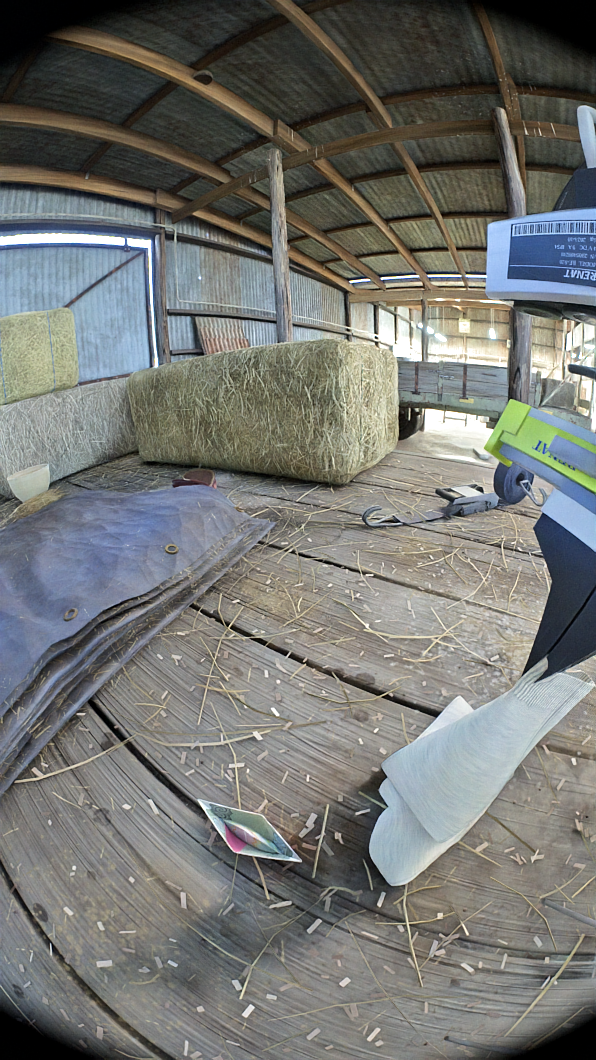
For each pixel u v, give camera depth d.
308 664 0.345
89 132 0.826
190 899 0.127
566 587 0.101
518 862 0.128
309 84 0.848
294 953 0.095
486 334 9.888
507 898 0.105
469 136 1.177
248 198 2.353
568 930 0.061
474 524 0.610
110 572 0.371
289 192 2.524
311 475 0.825
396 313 8.282
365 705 0.286
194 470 0.768
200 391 0.885
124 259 2.465
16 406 0.870
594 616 0.088
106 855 0.145
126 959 0.071
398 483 0.832
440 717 0.256
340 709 0.284
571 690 0.119
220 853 0.164
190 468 1.062
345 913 0.122
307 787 0.216
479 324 9.850
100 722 0.260
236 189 1.986
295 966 0.086
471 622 0.374
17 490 0.823
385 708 0.281
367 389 0.787
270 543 0.569
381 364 0.817
